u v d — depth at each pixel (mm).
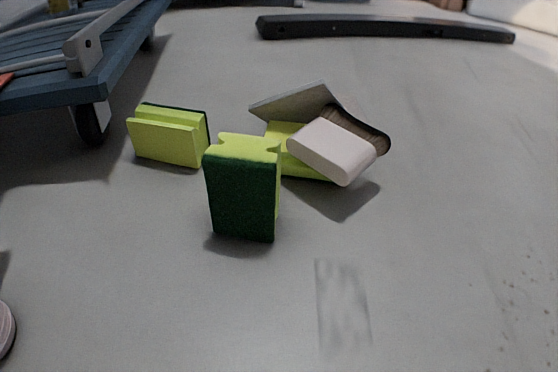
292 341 269
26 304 275
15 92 338
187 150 415
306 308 293
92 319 273
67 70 348
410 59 777
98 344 256
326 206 390
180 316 283
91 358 245
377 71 700
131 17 556
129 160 449
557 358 232
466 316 280
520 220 373
